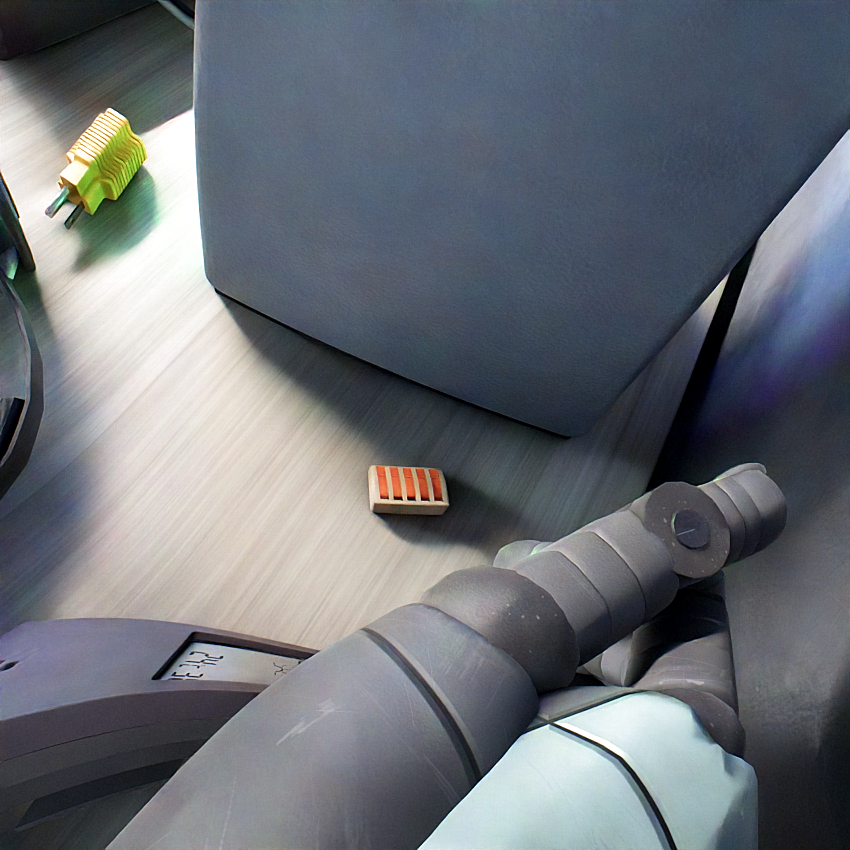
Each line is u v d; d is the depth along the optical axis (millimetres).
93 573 191
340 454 282
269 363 295
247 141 225
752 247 550
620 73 194
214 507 231
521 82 199
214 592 206
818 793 107
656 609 86
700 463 341
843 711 120
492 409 317
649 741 57
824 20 178
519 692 60
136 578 196
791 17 179
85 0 339
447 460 306
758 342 382
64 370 231
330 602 228
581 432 325
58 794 138
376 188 232
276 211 246
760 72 190
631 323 262
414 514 279
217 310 298
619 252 238
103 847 162
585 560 83
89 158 280
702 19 181
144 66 370
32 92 310
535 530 300
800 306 352
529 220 233
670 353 416
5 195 212
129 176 310
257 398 279
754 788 59
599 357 279
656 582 87
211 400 265
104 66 352
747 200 218
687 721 62
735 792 57
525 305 262
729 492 109
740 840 54
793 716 133
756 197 217
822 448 230
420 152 219
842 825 98
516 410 315
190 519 221
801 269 390
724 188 216
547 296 257
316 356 311
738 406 345
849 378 247
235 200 246
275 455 265
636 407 377
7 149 280
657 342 270
